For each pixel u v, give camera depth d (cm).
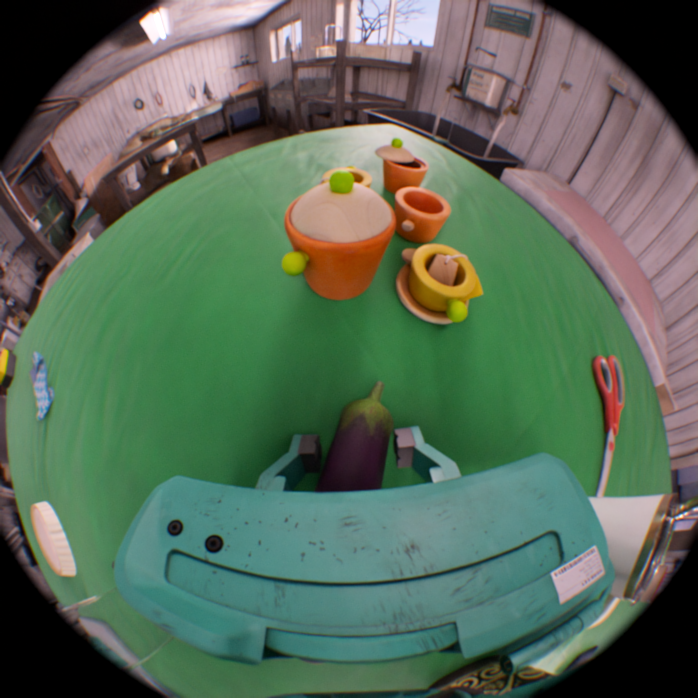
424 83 74.6
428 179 28.1
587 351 17.8
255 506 7.2
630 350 18.4
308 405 15.3
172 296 18.5
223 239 21.5
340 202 11.3
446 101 68.8
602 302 21.3
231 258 20.3
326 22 56.6
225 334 17.1
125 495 10.9
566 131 37.9
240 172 28.5
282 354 16.6
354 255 12.5
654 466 10.3
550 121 40.9
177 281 19.3
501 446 14.2
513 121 56.7
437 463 9.6
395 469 13.8
